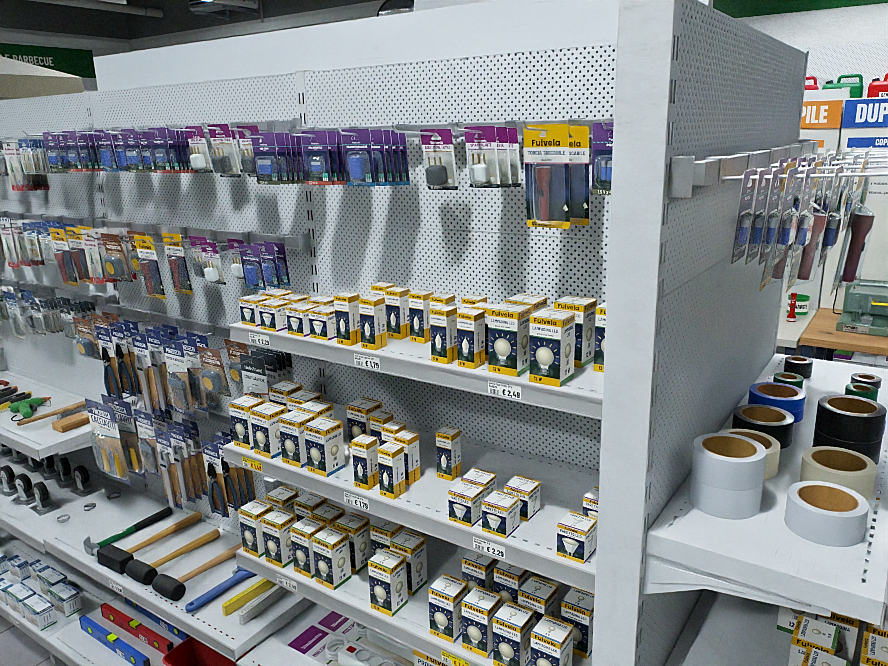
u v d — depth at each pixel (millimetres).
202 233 2105
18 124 2645
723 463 1041
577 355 1346
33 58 8936
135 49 9883
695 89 948
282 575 1742
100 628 2457
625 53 872
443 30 1588
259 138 1648
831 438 1215
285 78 1834
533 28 1468
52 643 2462
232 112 1976
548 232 1514
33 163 2275
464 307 1462
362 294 1909
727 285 1268
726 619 1363
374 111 1698
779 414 1333
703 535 1021
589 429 1573
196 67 2077
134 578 2159
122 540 2411
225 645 1901
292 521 1765
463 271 1663
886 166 966
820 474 1105
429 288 1732
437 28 1595
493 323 1308
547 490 1503
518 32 1489
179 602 2082
